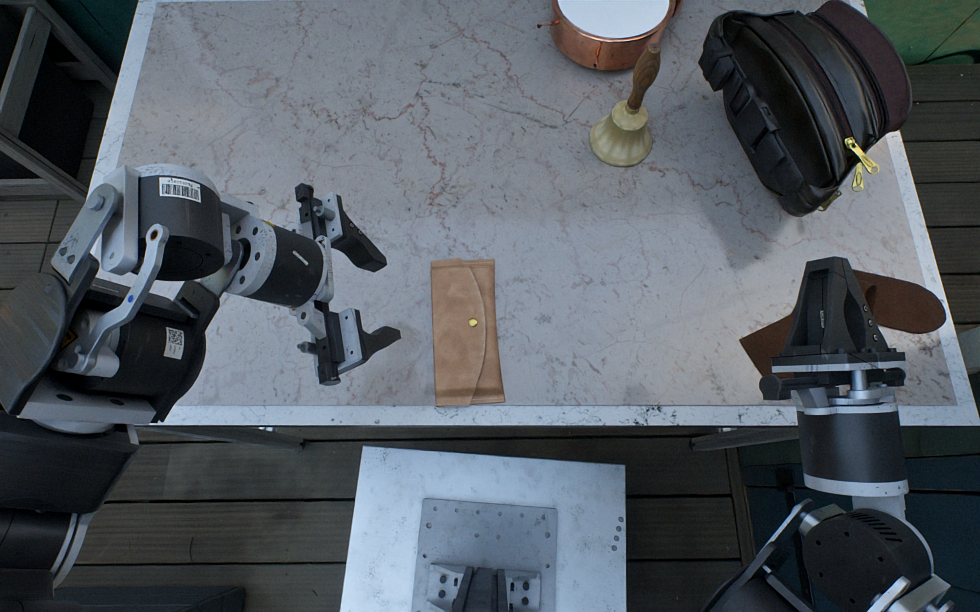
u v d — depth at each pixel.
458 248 0.651
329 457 1.346
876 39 0.567
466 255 0.648
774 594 0.350
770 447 1.182
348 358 0.396
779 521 1.144
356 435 1.362
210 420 0.594
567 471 0.875
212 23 0.766
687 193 0.669
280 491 1.323
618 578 0.825
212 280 0.362
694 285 0.631
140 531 1.300
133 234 0.289
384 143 0.699
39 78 1.472
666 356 0.605
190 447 1.360
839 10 0.581
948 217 1.521
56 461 0.298
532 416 0.590
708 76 0.640
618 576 0.826
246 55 0.747
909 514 0.784
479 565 0.825
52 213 1.575
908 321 0.610
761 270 0.635
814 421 0.338
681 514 1.291
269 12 0.771
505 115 0.709
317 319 0.398
